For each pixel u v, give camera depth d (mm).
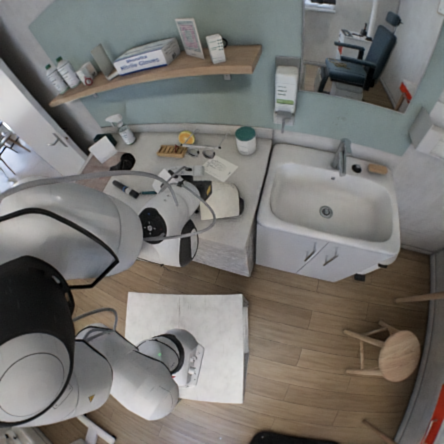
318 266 985
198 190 523
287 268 1225
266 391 1055
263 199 764
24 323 71
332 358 1047
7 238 109
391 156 651
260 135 866
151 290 1565
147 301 710
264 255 1116
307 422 869
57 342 88
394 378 576
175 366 460
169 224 361
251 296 1384
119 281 1660
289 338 1192
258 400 1035
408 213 882
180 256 420
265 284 1399
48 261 129
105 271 199
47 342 80
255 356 1189
